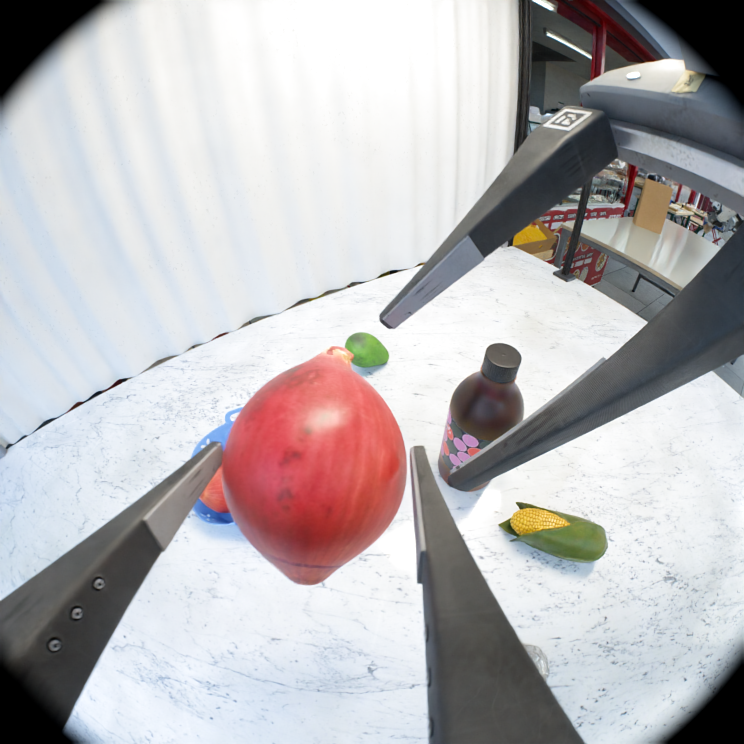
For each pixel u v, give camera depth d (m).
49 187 0.316
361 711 0.224
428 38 0.450
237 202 0.557
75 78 0.218
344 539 0.085
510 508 0.387
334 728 0.209
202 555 0.363
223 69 0.355
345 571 0.349
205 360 0.668
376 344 0.557
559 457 0.431
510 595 0.305
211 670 0.251
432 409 0.522
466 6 0.403
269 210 0.609
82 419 0.563
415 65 0.500
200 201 0.519
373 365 0.577
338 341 0.672
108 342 0.569
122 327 0.579
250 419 0.092
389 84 0.516
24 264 0.360
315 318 0.743
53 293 0.440
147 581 0.327
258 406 0.094
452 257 0.104
